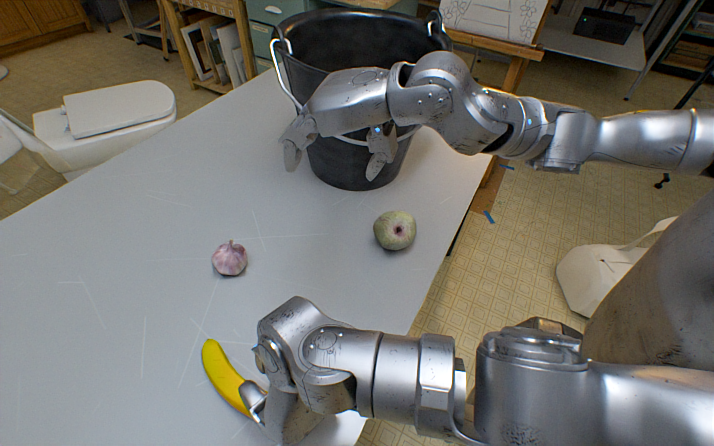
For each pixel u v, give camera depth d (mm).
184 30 2196
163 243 598
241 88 975
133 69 2634
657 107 2702
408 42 683
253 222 642
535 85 2841
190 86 2470
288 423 305
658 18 3281
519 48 1514
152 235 608
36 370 450
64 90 2376
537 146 352
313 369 236
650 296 321
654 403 189
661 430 183
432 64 295
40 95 2316
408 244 586
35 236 592
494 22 1574
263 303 532
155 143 784
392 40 700
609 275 1288
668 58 3089
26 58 2656
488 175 1894
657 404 187
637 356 321
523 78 2917
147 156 752
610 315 391
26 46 2739
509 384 200
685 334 269
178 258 579
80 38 2952
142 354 471
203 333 495
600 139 377
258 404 379
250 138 818
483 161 809
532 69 3051
